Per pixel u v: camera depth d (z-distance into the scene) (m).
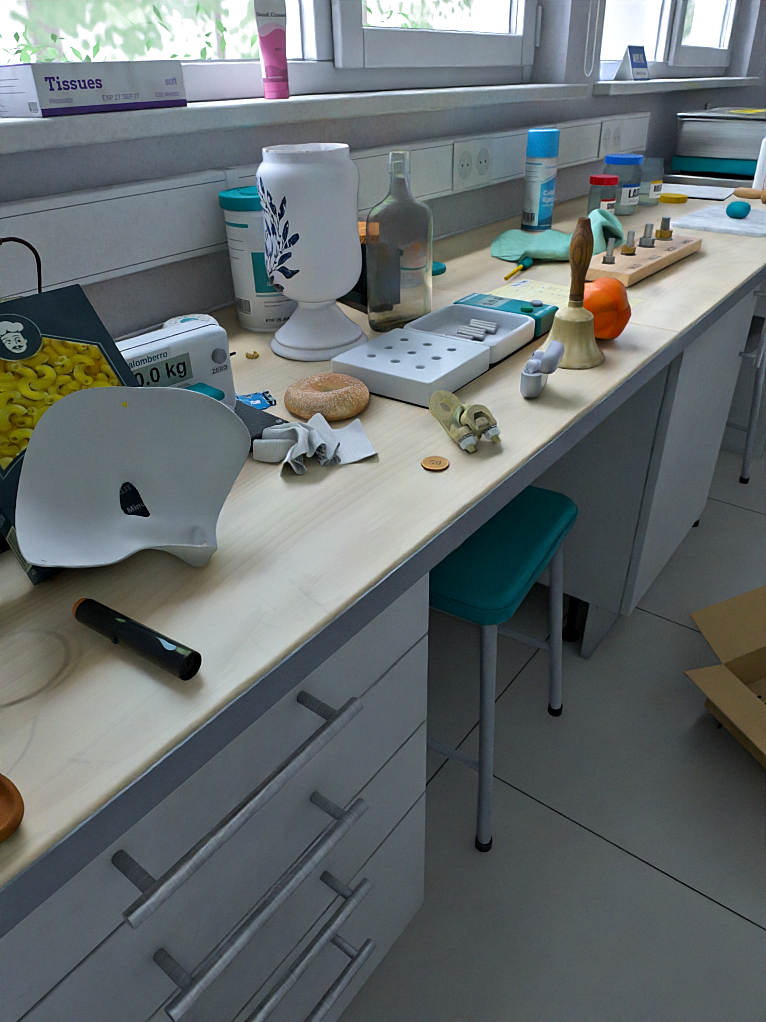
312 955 0.584
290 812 0.564
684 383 1.162
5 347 0.494
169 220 0.894
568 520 1.074
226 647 0.433
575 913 1.047
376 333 0.936
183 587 0.484
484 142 1.387
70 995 0.420
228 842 0.506
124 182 0.873
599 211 1.295
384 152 1.174
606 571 1.368
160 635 0.418
